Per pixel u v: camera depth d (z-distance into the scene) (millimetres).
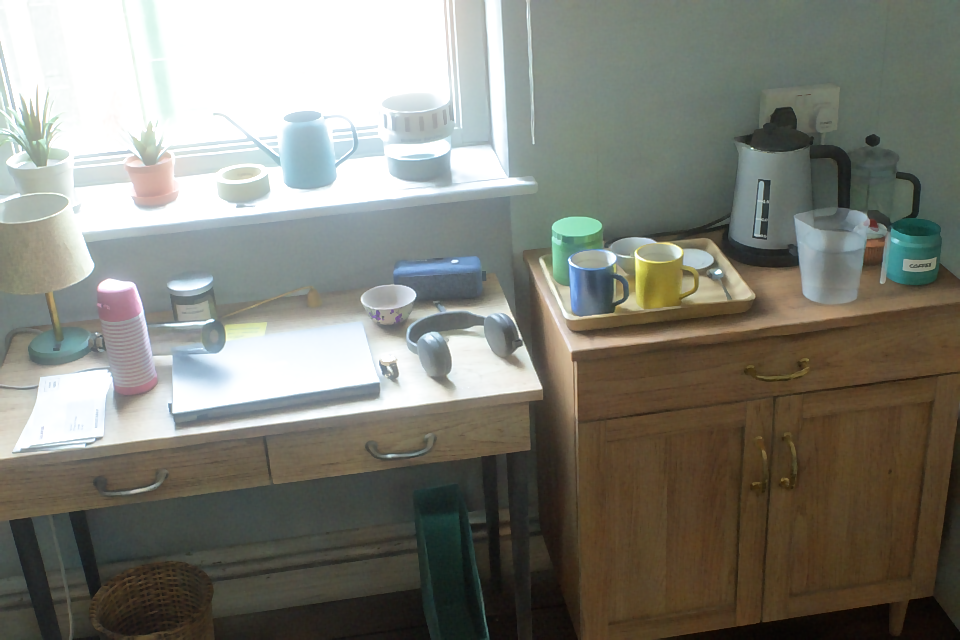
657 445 2204
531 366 2111
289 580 2697
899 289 2205
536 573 2795
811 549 2367
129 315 2034
